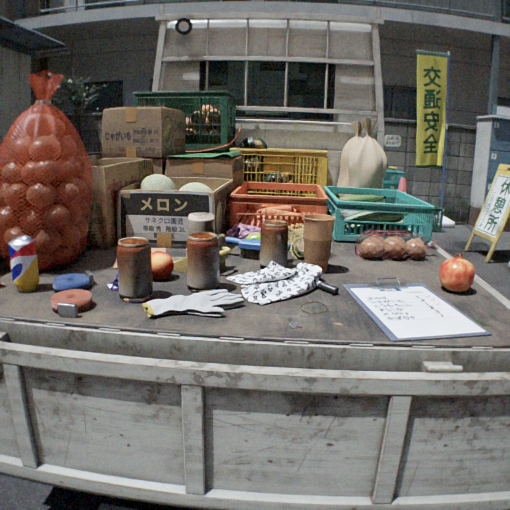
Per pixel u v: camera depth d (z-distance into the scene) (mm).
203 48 2472
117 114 1783
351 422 743
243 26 2421
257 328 827
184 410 746
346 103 2508
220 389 746
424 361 776
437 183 5932
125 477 803
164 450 781
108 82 7763
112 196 1364
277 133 2586
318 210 1908
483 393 703
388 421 726
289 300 977
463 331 813
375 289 1049
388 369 786
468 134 5707
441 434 739
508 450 739
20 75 5414
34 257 955
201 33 2447
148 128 1787
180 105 2178
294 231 1432
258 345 790
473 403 722
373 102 2493
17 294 944
